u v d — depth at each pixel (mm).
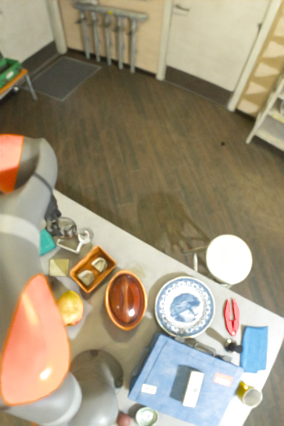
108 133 2411
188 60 2360
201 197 2142
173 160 2294
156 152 2326
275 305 1757
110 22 2346
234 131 2489
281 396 1438
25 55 2573
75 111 2539
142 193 2141
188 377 717
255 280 1845
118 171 2227
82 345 900
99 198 2111
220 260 1356
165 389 704
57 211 746
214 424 646
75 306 875
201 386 707
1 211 353
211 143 2400
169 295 984
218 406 674
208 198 2140
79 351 889
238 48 1932
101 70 2866
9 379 219
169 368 736
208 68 2317
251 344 902
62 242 1070
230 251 1379
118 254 1064
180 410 671
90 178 2190
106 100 2617
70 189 2140
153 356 754
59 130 2422
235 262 1352
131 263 1049
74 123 2463
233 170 2274
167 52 2402
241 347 824
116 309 877
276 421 1349
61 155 2289
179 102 2637
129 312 869
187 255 1926
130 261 1053
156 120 2502
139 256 1063
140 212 2067
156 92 2696
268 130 2267
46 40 2712
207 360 748
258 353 883
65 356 278
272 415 1375
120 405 801
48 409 321
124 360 882
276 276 1858
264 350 890
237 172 2267
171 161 2288
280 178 2263
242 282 1839
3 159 425
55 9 2396
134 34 2320
